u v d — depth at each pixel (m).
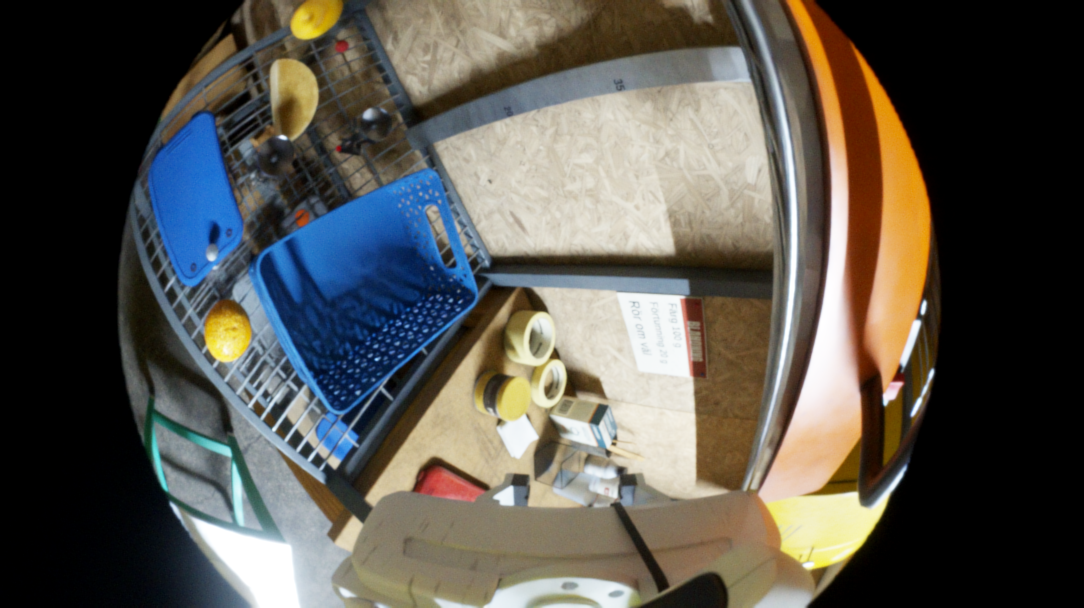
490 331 0.671
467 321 0.775
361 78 0.540
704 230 0.461
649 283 0.534
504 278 0.699
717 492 1.008
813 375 0.088
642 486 0.187
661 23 0.290
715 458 0.856
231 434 0.824
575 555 0.125
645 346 0.681
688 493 1.113
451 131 0.489
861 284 0.063
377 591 0.102
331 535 0.409
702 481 0.993
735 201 0.405
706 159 0.390
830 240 0.061
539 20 0.353
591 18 0.325
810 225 0.070
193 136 0.229
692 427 0.803
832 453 0.116
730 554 0.050
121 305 0.398
